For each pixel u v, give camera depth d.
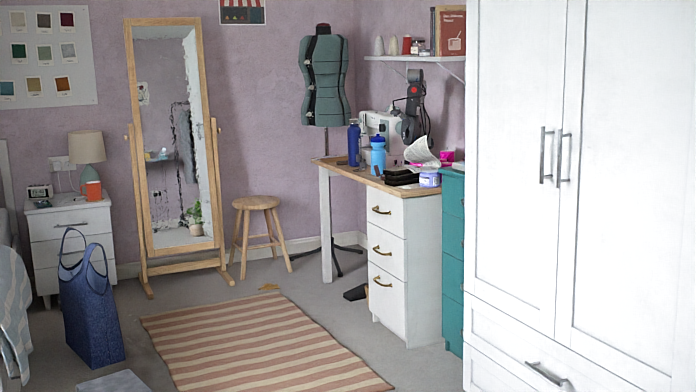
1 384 2.170
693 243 1.605
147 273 4.090
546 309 2.127
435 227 3.110
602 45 1.807
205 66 4.252
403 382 2.877
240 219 4.378
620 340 1.864
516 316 2.274
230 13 4.250
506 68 2.190
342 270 4.323
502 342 2.379
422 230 3.085
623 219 1.806
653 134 1.686
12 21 3.781
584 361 1.994
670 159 1.648
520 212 2.206
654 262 1.727
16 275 2.711
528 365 2.170
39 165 3.983
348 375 2.937
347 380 2.894
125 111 4.115
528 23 2.068
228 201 4.469
